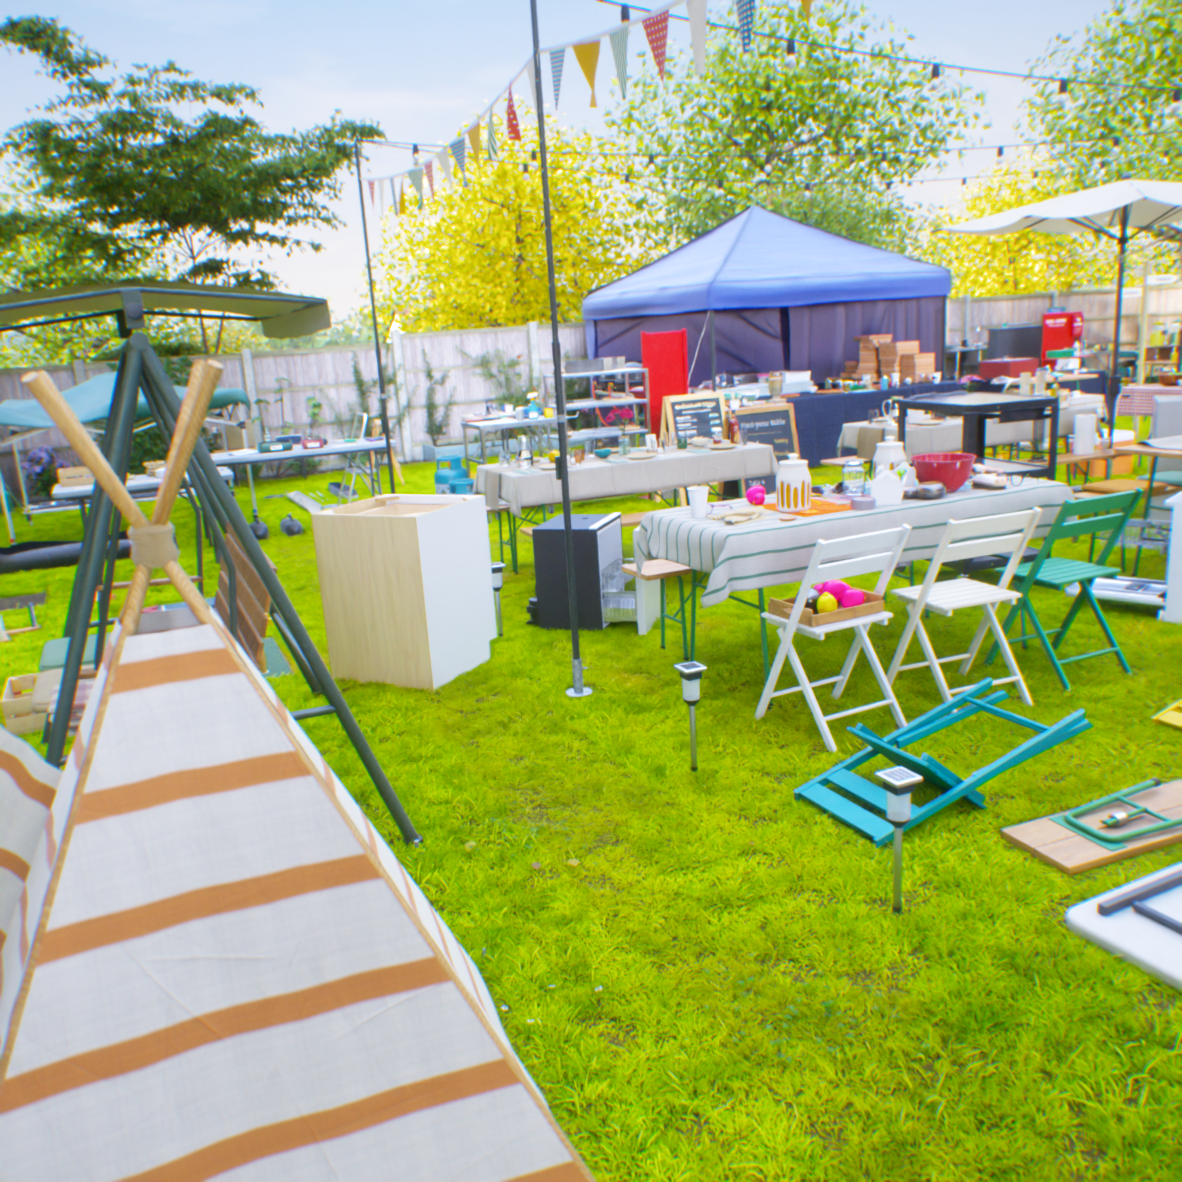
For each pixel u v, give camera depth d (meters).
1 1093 1.414
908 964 2.647
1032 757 3.770
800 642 5.239
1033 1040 2.331
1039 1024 2.394
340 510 5.165
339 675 5.176
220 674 1.625
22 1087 1.426
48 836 1.836
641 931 2.855
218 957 1.553
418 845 3.412
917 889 2.967
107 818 1.531
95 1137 1.448
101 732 1.549
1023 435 7.772
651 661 5.102
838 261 11.823
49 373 12.515
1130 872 2.974
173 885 1.549
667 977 2.653
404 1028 1.610
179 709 1.599
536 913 2.970
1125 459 9.580
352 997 1.597
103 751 1.545
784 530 4.254
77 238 14.173
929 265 12.031
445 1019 1.626
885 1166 2.003
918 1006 2.466
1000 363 11.746
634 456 6.809
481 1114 1.618
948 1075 2.258
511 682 4.975
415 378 14.232
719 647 5.256
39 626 6.582
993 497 4.654
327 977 1.591
